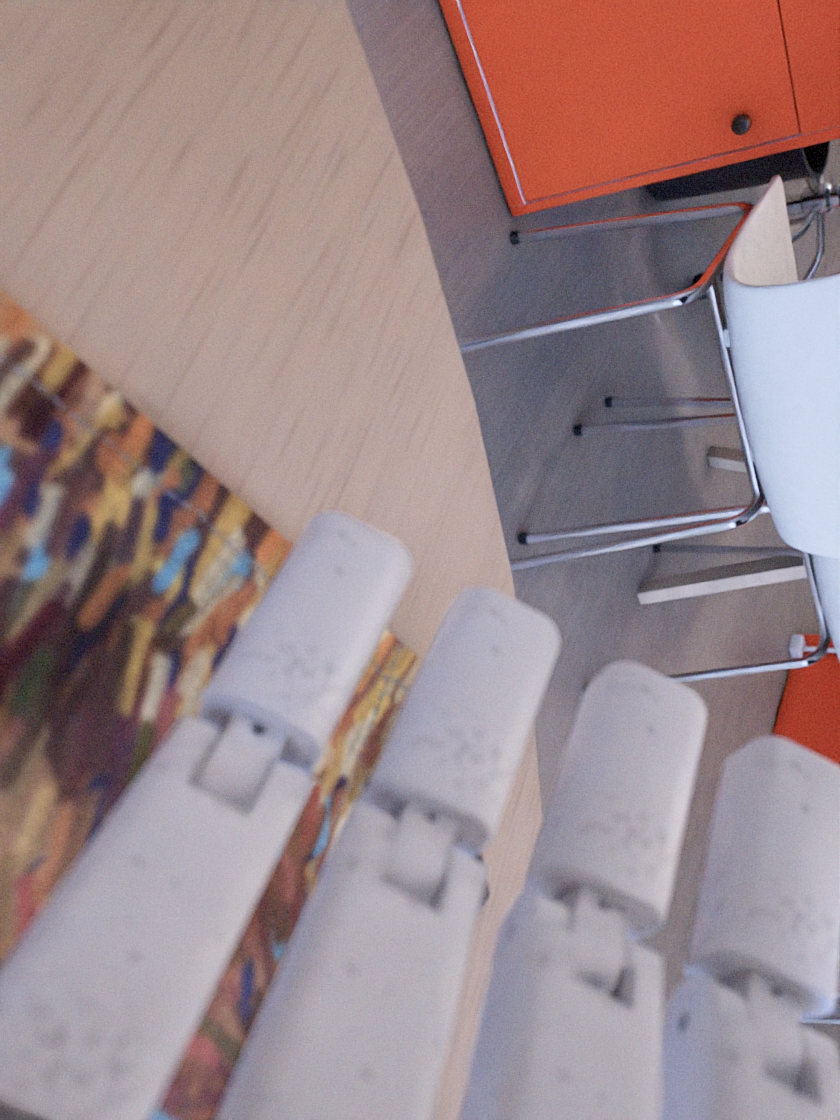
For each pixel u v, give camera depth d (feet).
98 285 0.386
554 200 5.103
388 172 0.532
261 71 0.455
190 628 0.423
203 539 0.428
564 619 5.894
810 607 10.293
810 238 10.023
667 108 4.523
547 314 5.654
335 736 0.500
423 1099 0.243
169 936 0.248
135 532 0.399
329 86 0.492
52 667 0.369
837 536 3.979
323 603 0.346
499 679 0.350
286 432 0.472
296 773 0.316
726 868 0.348
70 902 0.245
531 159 5.017
